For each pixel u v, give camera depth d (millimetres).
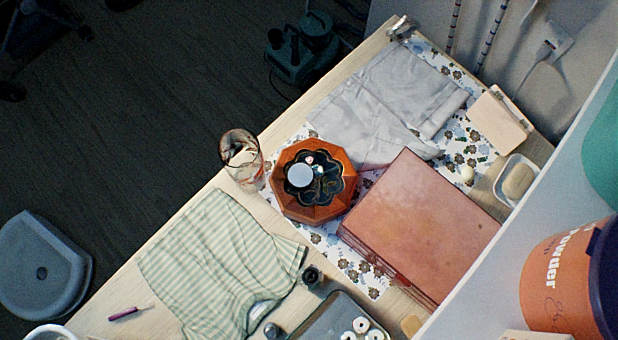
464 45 1046
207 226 799
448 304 374
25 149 1817
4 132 1844
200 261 777
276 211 816
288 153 790
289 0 2102
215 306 752
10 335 1536
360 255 788
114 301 751
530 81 953
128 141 1838
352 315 754
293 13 2074
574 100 878
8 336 1533
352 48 1992
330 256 790
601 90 454
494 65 1014
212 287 762
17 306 1446
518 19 844
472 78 921
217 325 741
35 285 1580
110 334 731
